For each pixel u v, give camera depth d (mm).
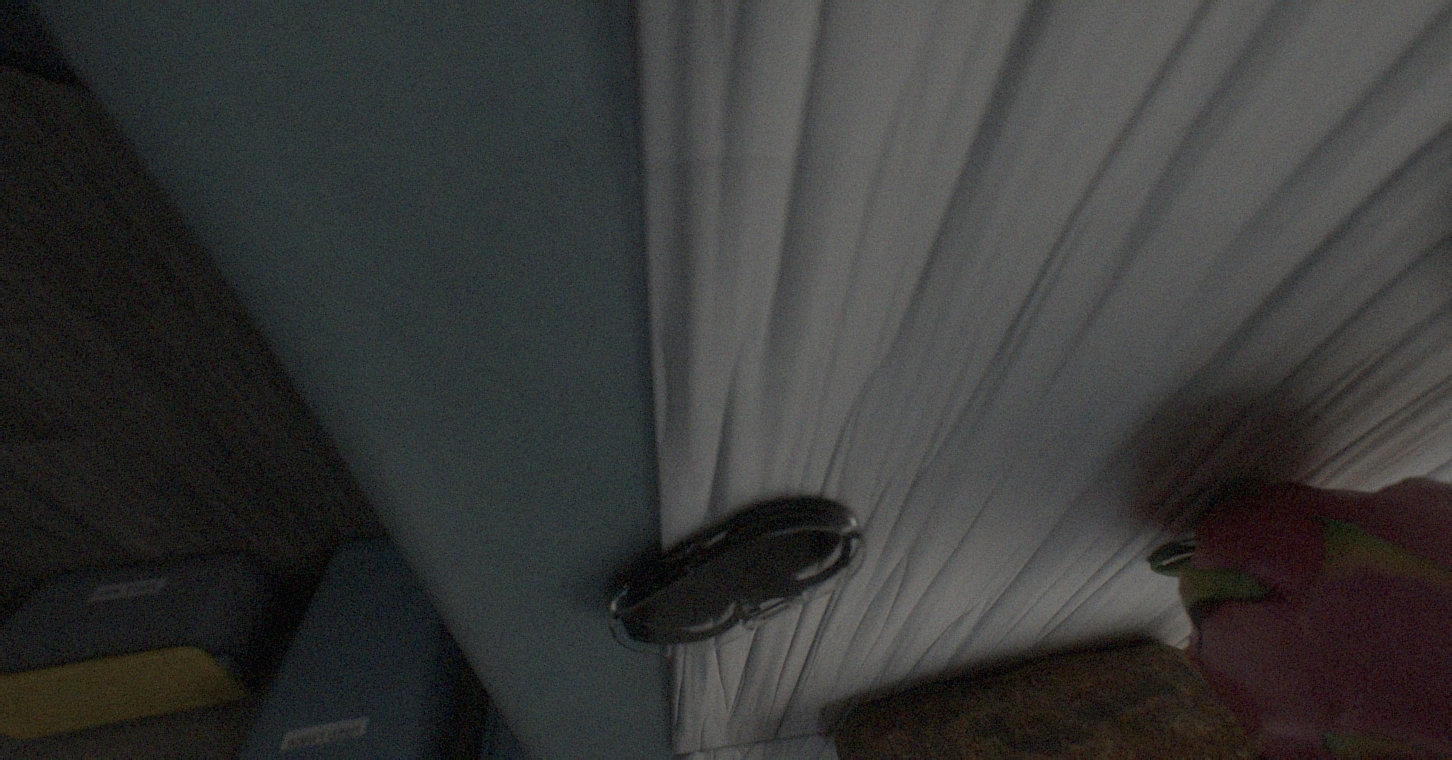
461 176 81
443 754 1272
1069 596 205
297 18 67
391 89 73
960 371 118
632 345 105
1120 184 92
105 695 1293
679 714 232
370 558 1411
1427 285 119
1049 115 82
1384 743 103
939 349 113
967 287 103
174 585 1345
